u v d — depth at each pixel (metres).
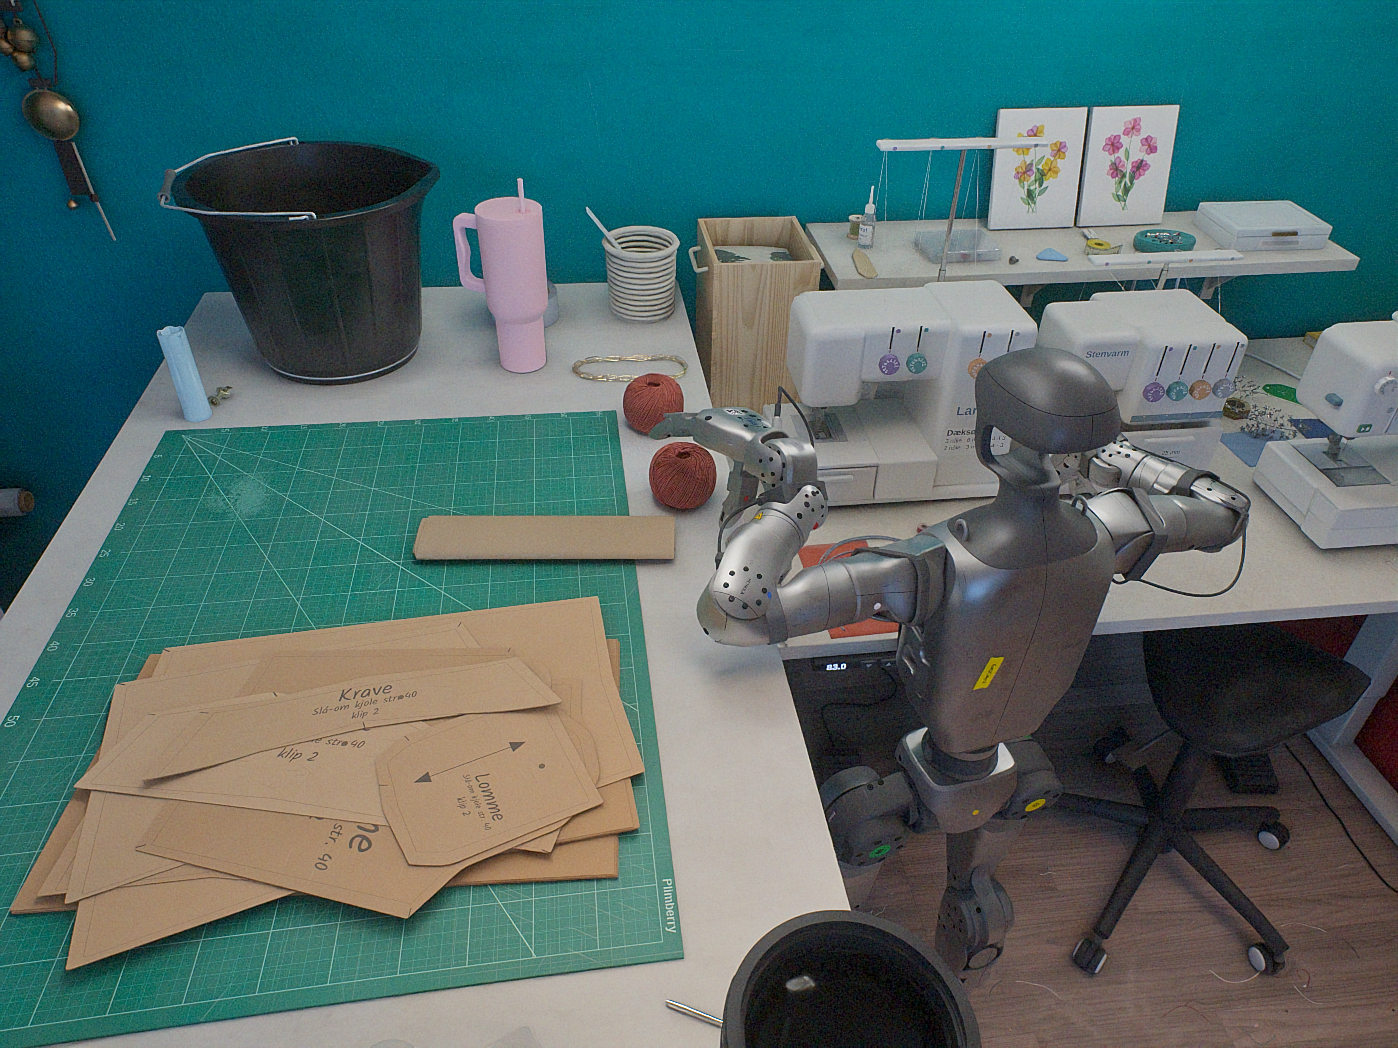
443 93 1.626
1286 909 1.986
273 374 1.497
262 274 1.345
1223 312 2.087
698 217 1.805
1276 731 1.563
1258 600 1.443
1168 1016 1.808
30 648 1.035
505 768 0.902
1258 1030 1.796
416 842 0.838
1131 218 1.860
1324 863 2.073
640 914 0.811
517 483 1.287
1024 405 0.943
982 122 1.779
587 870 0.836
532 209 1.407
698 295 1.819
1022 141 1.463
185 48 1.541
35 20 1.497
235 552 1.161
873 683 2.431
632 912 0.813
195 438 1.348
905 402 1.668
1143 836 1.953
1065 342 1.526
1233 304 2.079
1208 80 1.795
